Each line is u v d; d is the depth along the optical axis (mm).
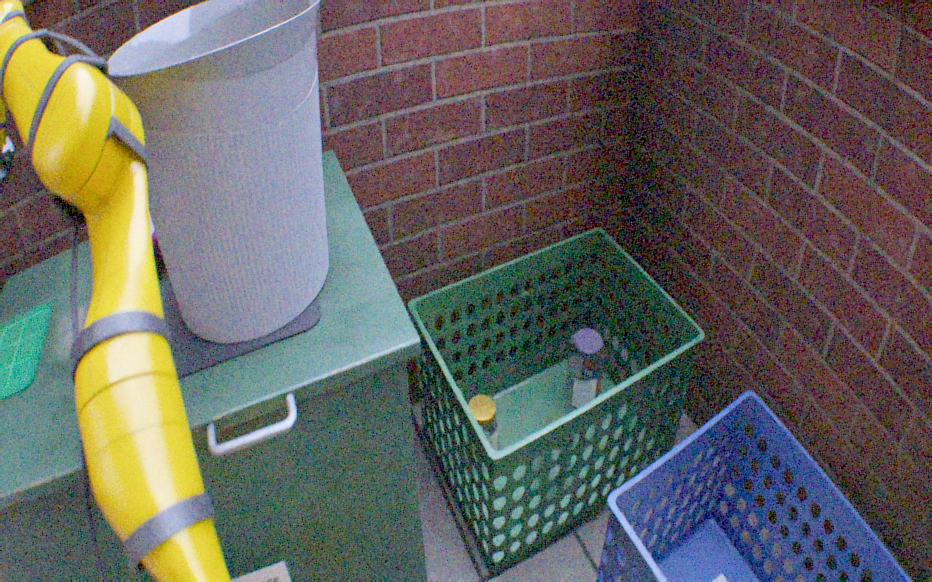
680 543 1095
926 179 623
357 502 743
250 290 611
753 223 1029
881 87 672
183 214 546
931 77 572
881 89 673
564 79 1210
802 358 959
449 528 1162
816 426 942
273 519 688
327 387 614
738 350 1138
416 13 1000
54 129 339
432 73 1069
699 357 1272
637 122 1320
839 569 792
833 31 738
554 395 1417
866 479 824
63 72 350
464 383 1348
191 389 589
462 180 1206
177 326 662
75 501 530
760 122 953
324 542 749
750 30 918
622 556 956
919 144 623
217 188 538
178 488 332
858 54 700
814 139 836
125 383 327
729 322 1152
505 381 1416
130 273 377
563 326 1549
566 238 1415
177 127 494
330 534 747
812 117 829
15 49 386
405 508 793
